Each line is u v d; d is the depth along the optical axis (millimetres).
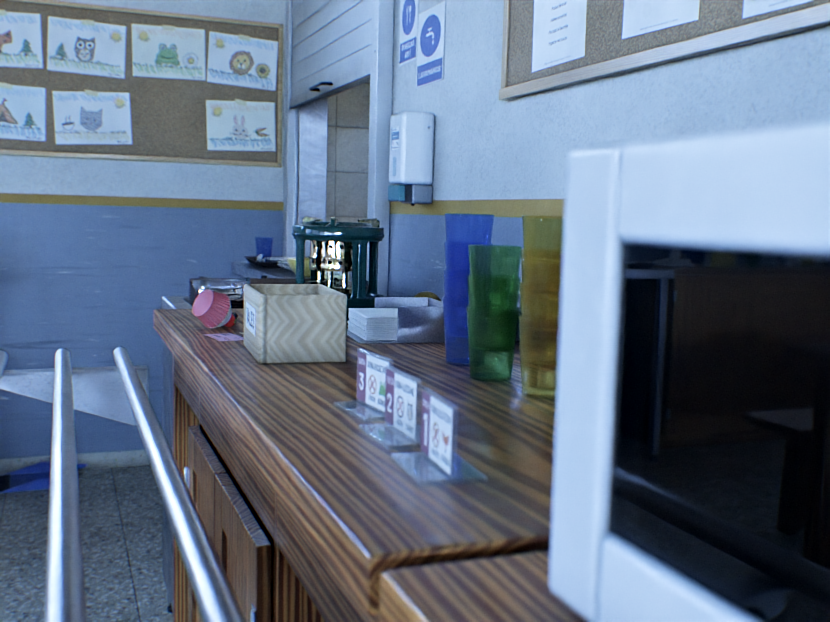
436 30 2451
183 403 2039
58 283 3844
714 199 373
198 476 1520
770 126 350
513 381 1254
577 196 472
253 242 4124
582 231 468
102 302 3916
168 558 2438
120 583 2774
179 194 3985
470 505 712
